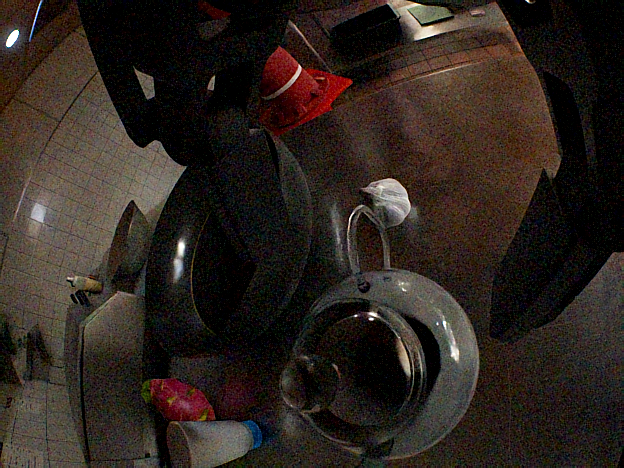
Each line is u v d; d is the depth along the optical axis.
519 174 0.184
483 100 0.219
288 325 0.287
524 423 0.128
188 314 0.387
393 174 0.264
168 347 0.281
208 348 0.228
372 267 0.249
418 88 0.275
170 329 0.338
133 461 0.315
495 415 0.145
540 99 0.175
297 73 0.529
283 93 0.550
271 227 0.080
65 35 1.031
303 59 2.330
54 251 1.402
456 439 0.156
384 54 1.268
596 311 0.116
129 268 0.534
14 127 0.888
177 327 0.352
